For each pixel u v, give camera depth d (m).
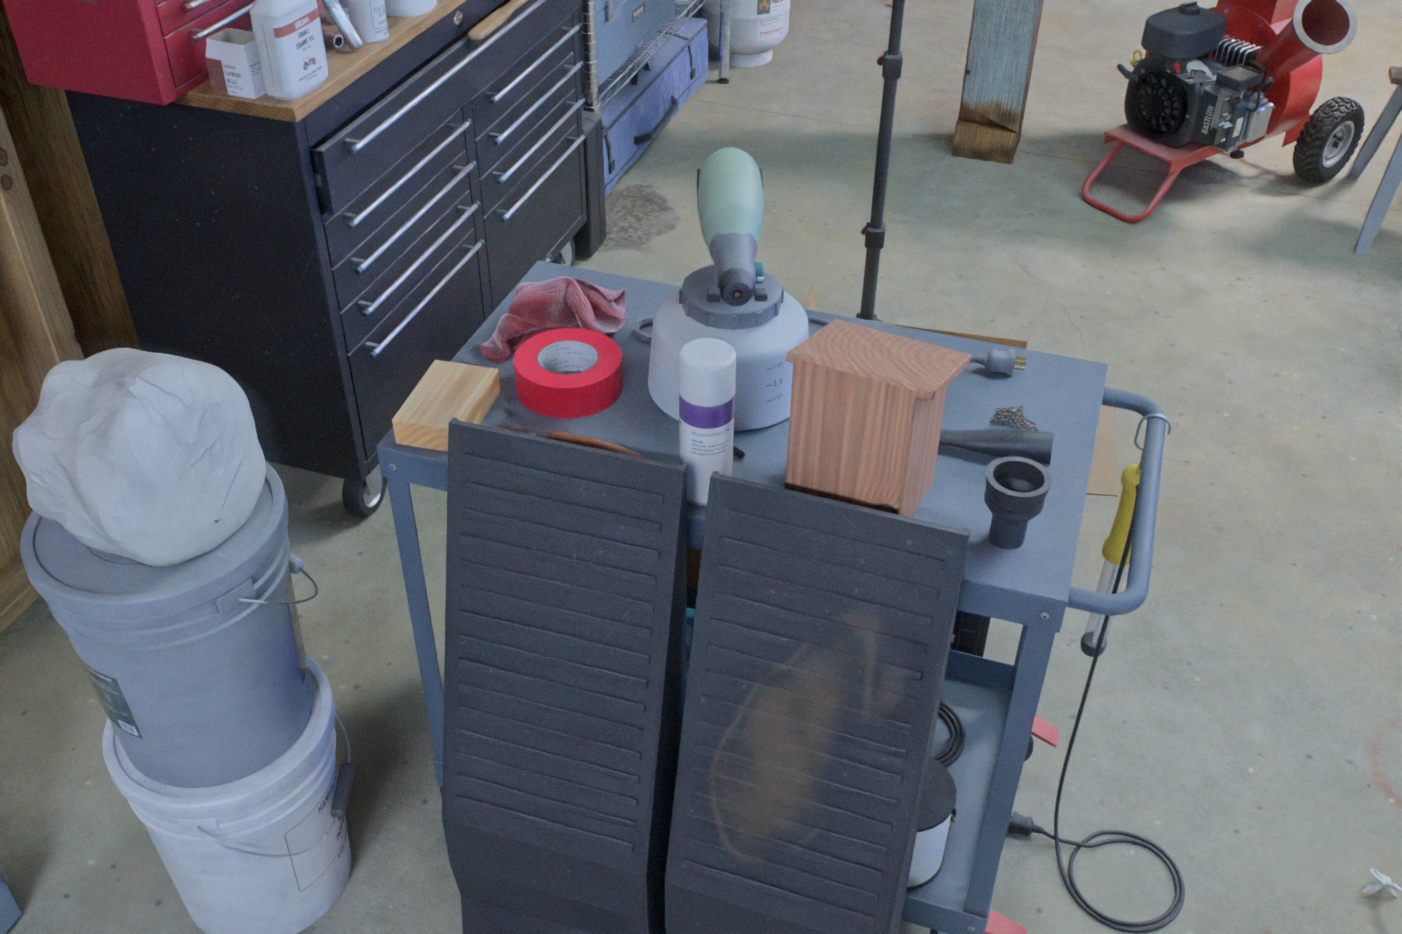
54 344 2.503
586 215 3.506
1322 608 2.621
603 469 1.520
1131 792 2.265
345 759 2.303
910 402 1.420
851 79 4.683
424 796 2.243
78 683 2.433
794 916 1.664
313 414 2.574
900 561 1.446
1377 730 2.378
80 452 1.473
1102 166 3.960
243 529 1.647
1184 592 2.653
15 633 2.531
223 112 2.212
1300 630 2.573
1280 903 2.099
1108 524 2.814
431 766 2.293
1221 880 2.131
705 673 1.573
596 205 3.588
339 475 2.654
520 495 1.560
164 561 1.551
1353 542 2.777
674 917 1.752
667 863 1.699
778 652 1.536
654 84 4.140
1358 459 2.999
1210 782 2.284
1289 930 2.061
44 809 2.214
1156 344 3.363
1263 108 3.668
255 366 2.547
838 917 1.642
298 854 1.878
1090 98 4.574
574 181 3.379
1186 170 4.144
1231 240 3.793
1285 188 4.054
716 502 1.493
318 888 2.018
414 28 2.458
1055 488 1.633
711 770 1.625
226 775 1.786
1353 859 2.164
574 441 1.680
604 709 1.641
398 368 2.693
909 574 1.448
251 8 2.092
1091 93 4.608
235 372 2.574
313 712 1.904
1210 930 2.060
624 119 3.956
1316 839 2.194
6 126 2.289
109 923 2.049
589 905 1.800
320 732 1.870
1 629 2.524
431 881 2.114
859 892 1.614
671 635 1.588
